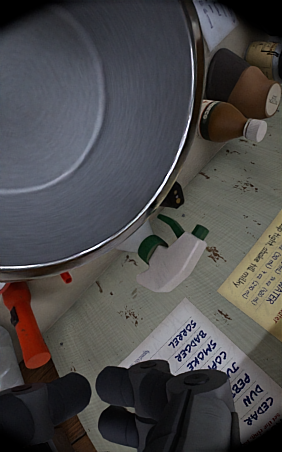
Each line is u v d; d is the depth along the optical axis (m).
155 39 0.191
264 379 0.277
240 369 0.299
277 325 0.306
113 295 0.470
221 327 0.344
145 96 0.248
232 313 0.347
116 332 0.422
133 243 0.282
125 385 0.072
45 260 0.198
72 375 0.086
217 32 0.365
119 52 0.243
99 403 0.362
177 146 0.225
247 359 0.302
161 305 0.410
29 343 0.291
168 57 0.195
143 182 0.252
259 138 0.310
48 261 0.198
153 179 0.243
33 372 0.479
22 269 0.182
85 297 0.502
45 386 0.070
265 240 0.382
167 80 0.213
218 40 0.377
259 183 0.448
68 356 0.440
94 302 0.483
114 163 0.298
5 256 0.183
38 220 0.258
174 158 0.228
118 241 0.235
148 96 0.244
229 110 0.323
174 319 0.385
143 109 0.258
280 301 0.321
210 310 0.366
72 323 0.480
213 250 0.420
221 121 0.328
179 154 0.226
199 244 0.230
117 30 0.216
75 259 0.211
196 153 0.508
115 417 0.078
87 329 0.455
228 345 0.324
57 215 0.271
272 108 0.377
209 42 0.368
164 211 0.528
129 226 0.234
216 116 0.329
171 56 0.192
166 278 0.243
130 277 0.474
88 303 0.489
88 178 0.318
